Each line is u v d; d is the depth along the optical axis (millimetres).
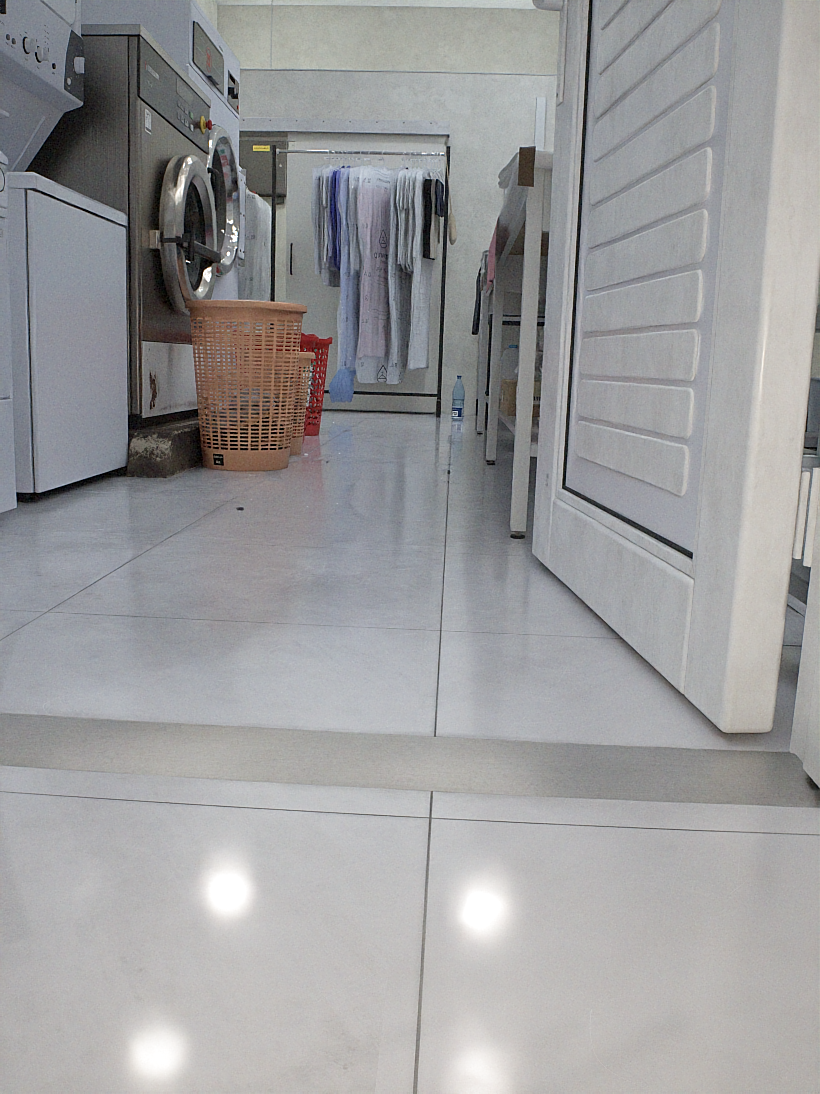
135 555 1877
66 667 1193
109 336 2896
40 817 802
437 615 1504
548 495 1800
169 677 1171
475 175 7332
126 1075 513
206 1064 524
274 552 1952
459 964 624
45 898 681
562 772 916
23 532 2077
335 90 7268
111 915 664
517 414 2144
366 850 770
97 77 3024
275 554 1932
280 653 1283
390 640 1360
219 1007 573
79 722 997
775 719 1092
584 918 682
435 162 7254
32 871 717
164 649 1282
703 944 653
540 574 1827
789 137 891
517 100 7216
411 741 980
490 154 7298
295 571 1783
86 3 3918
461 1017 572
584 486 1618
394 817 829
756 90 932
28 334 2386
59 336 2525
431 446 4588
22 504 2459
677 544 1186
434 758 939
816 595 939
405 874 735
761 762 951
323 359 4932
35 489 2453
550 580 1779
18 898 679
